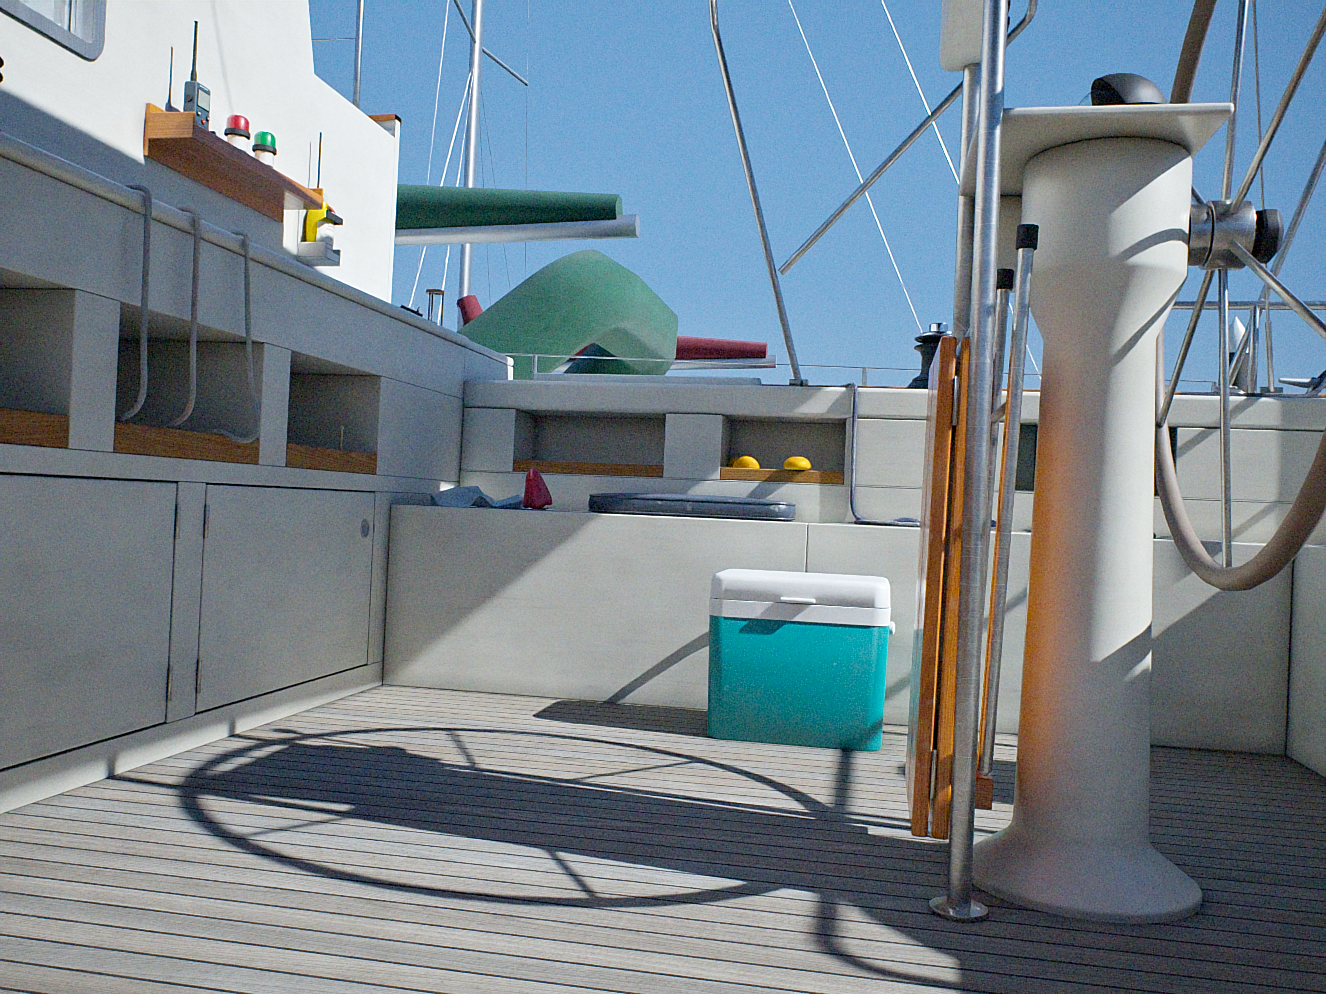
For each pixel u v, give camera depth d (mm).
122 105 2409
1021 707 1477
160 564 1876
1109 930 1293
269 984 1054
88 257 1676
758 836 1605
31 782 1606
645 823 1646
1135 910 1322
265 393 2174
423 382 2923
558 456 3356
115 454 1754
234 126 2700
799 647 2240
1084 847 1386
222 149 2565
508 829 1585
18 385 1670
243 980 1061
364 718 2326
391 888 1327
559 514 2668
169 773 1812
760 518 2654
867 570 2528
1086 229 1388
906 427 2968
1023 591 2463
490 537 2700
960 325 1661
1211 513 2821
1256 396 2845
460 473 3203
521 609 2681
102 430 1722
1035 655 1446
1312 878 1523
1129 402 1404
